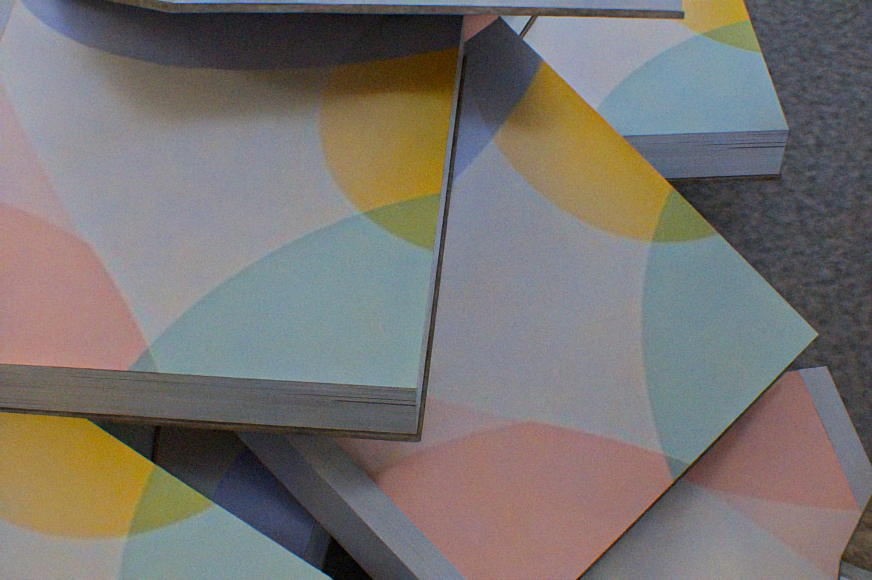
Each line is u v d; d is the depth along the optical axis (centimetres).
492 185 36.0
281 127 33.5
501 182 36.1
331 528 33.3
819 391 38.3
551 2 31.1
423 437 33.3
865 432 39.3
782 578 34.5
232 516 29.7
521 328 34.8
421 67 34.4
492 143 36.5
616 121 40.7
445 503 32.8
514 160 36.4
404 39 35.0
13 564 29.2
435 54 34.7
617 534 33.4
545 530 33.1
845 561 31.9
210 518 29.7
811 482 36.4
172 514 29.8
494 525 32.9
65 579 29.0
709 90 41.6
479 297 34.8
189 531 29.5
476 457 33.4
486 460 33.4
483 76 37.1
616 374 34.9
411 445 33.1
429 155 32.9
